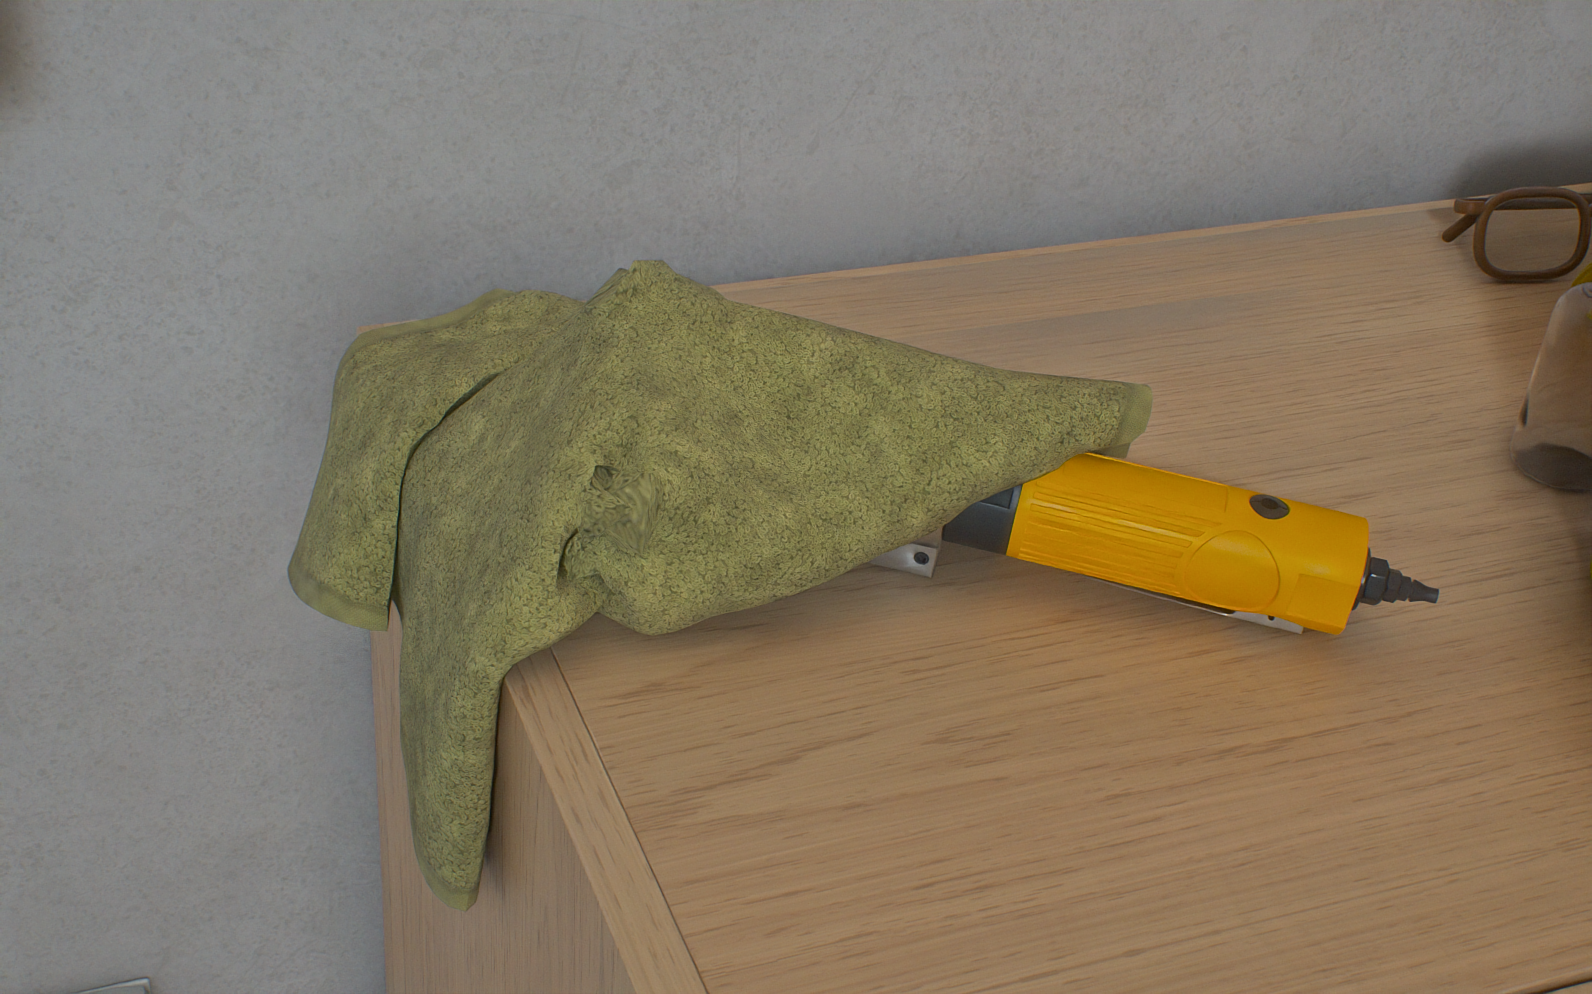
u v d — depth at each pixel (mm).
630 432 655
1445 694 682
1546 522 772
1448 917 597
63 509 842
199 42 758
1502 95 1003
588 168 844
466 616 658
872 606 697
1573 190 1018
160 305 809
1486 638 710
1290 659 691
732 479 656
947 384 679
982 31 877
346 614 756
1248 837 618
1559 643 711
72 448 828
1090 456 699
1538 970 583
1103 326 869
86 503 844
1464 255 951
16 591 855
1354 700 676
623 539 647
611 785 615
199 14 752
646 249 875
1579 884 613
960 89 888
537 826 637
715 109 850
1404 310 902
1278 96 953
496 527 667
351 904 1018
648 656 666
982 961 569
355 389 777
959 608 700
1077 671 677
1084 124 922
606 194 854
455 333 813
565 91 822
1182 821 622
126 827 942
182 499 859
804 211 893
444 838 688
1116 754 645
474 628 650
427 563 698
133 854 952
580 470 649
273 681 927
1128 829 617
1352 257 940
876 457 670
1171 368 845
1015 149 916
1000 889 592
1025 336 857
